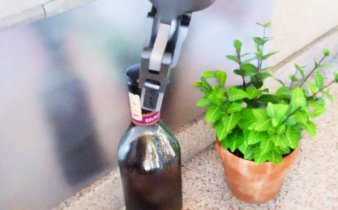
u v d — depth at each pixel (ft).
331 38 3.129
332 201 2.138
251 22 2.382
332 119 2.677
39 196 1.790
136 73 1.444
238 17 2.276
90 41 1.654
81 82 1.704
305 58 2.958
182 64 2.105
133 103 1.477
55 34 1.532
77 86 1.698
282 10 2.615
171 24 1.166
